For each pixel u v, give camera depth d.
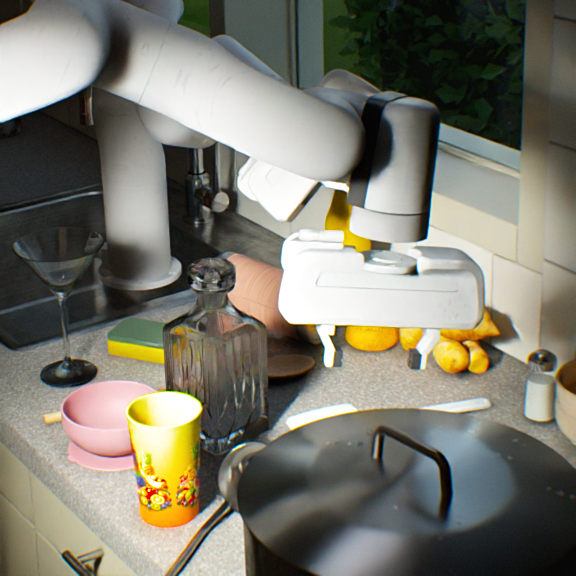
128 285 2.201
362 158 1.425
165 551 1.565
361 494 1.190
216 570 1.529
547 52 1.768
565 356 1.853
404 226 1.425
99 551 1.767
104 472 1.721
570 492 1.198
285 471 1.240
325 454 1.254
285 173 1.835
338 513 1.169
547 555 1.122
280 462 1.258
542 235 1.846
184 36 1.401
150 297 2.539
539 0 1.760
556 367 1.761
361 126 1.371
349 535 1.144
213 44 1.400
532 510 1.166
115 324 2.096
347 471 1.224
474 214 1.950
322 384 1.898
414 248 1.484
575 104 1.742
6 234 2.540
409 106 1.407
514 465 1.225
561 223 1.807
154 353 1.971
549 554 1.123
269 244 2.340
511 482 1.199
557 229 1.815
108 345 2.004
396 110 1.404
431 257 1.455
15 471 1.976
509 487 1.192
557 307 1.846
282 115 1.352
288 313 1.455
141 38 1.386
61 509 1.860
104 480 1.705
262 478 1.239
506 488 1.190
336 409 1.799
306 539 1.150
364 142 1.372
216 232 2.398
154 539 1.587
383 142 1.411
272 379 1.917
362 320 1.464
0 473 2.030
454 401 1.839
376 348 1.968
